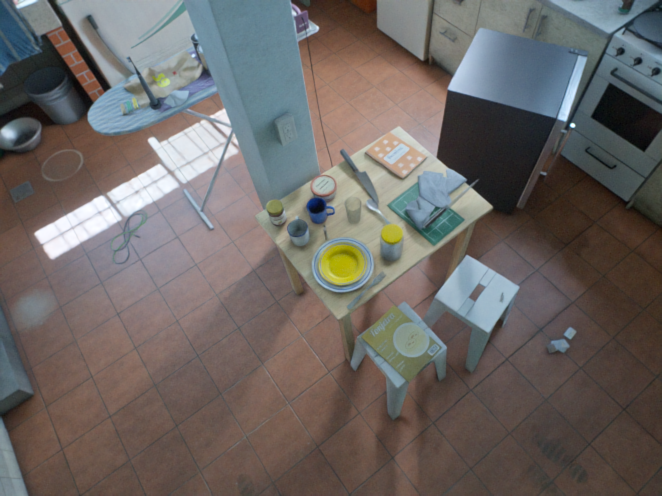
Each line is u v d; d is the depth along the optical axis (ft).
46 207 9.687
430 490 6.610
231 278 8.556
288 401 7.364
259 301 8.283
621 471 6.581
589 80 7.896
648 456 6.655
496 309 6.376
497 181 8.201
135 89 6.960
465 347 7.627
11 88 10.967
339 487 6.702
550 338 7.614
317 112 10.607
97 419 7.408
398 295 8.173
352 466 6.831
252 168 6.631
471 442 6.895
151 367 7.789
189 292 8.463
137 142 10.481
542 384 7.253
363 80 11.056
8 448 7.169
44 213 9.609
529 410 7.071
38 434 7.347
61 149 10.519
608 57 7.357
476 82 7.067
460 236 6.785
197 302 8.350
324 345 7.795
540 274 8.207
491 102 6.875
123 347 8.001
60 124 10.940
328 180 6.244
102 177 10.013
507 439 6.885
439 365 6.598
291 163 6.252
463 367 7.463
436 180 6.347
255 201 9.424
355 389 7.394
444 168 6.476
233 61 4.584
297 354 7.745
